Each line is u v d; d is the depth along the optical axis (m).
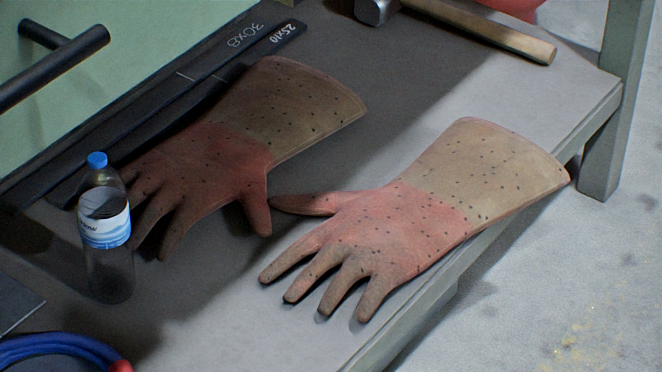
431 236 1.328
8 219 1.388
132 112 1.522
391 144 1.498
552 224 1.705
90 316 1.282
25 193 1.409
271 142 1.438
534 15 2.019
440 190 1.375
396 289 1.320
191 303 1.299
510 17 1.706
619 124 1.649
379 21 1.667
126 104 1.547
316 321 1.284
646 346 1.540
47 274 1.326
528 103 1.563
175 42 0.770
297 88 1.498
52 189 1.427
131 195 1.363
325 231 1.323
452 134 1.447
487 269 1.638
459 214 1.350
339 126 1.490
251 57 1.607
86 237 1.233
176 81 1.570
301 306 1.300
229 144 1.430
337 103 1.495
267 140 1.438
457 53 1.640
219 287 1.317
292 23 1.666
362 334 1.272
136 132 1.490
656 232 1.696
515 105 1.559
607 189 1.722
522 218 1.713
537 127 1.528
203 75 1.582
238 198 1.390
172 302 1.300
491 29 1.635
